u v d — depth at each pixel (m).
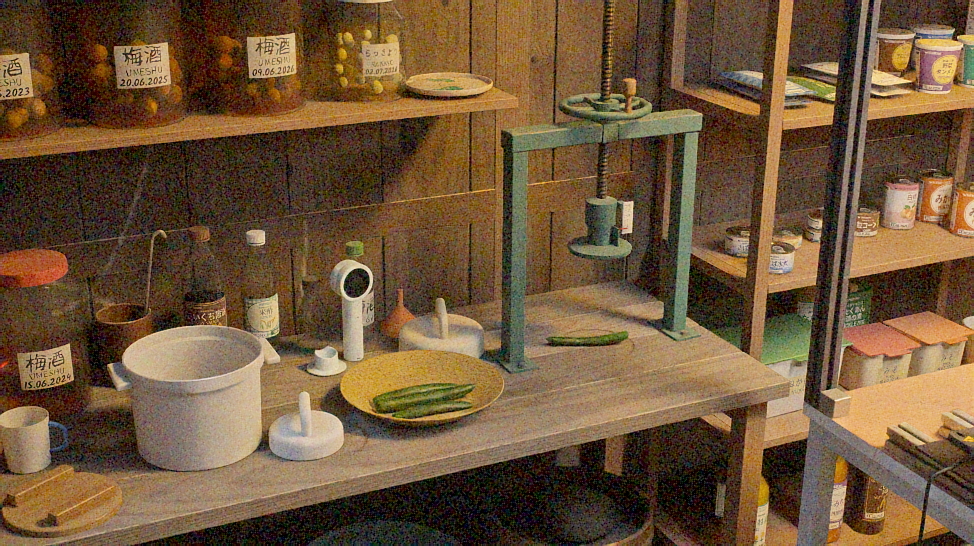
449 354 2.376
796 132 2.965
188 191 2.377
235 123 2.134
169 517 1.901
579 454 2.990
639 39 2.697
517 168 2.291
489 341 2.532
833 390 2.219
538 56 2.606
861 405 2.245
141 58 2.048
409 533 2.605
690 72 2.780
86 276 2.343
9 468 2.023
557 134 2.300
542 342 2.529
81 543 1.851
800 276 2.607
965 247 2.787
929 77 2.666
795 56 2.892
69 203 2.289
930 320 3.015
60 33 2.195
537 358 2.457
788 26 2.377
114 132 2.070
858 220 2.833
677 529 3.035
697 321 3.014
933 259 2.744
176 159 2.348
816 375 2.216
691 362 2.448
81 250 2.323
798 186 3.020
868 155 3.082
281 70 2.158
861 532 3.027
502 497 2.685
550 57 2.619
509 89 2.599
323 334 2.561
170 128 2.098
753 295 2.557
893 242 2.815
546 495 2.594
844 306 2.175
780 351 2.775
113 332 2.273
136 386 2.009
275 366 2.414
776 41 2.377
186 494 1.964
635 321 2.635
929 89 2.676
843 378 2.938
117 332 2.273
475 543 2.941
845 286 2.161
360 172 2.517
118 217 2.336
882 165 3.113
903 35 2.759
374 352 2.483
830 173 2.106
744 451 2.416
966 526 1.943
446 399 2.250
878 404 2.250
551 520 2.551
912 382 2.337
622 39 2.679
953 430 2.035
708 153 2.874
